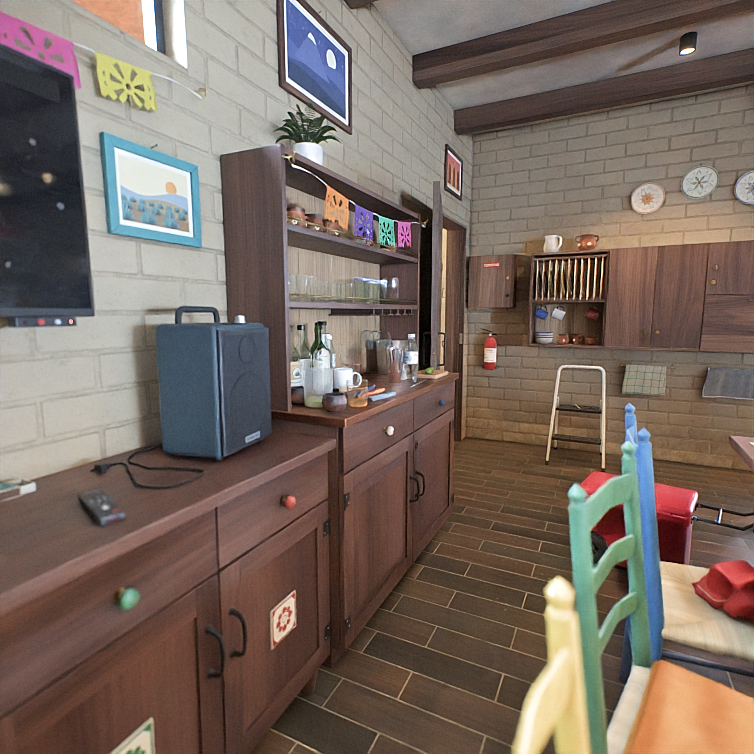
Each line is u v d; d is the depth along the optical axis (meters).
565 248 4.167
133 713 0.923
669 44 2.967
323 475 1.482
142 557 0.908
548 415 4.394
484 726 1.457
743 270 3.404
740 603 1.244
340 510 1.582
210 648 1.085
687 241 3.775
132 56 1.330
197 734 1.078
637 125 3.835
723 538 2.661
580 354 4.212
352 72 2.396
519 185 4.277
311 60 2.061
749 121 3.532
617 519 2.315
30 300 1.056
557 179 4.137
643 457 1.197
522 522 2.844
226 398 1.251
